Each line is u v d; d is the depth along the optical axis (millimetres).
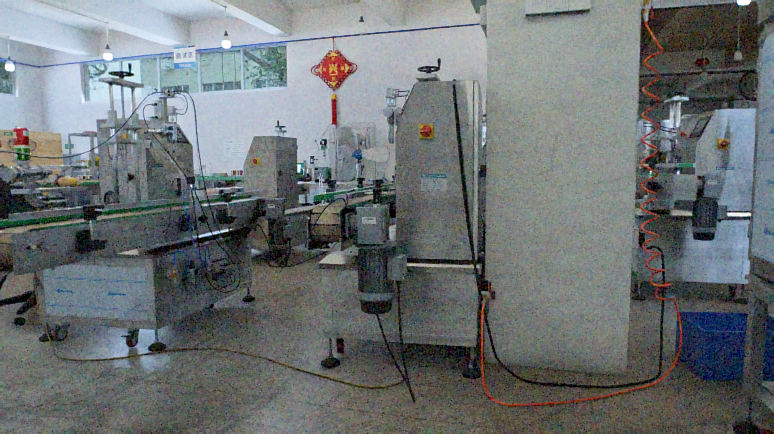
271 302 3534
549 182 2224
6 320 3123
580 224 2204
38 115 10364
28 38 8462
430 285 2241
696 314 2412
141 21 8085
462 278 2205
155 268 2573
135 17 7961
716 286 3844
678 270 3424
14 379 2223
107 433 1764
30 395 2063
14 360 2451
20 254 1780
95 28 9446
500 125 2260
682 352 2350
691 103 17294
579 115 2161
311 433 1767
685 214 3371
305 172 8837
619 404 1951
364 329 2328
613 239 2171
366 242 1847
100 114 9999
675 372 2245
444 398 2030
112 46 9757
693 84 14020
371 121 8403
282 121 8867
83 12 7118
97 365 2392
